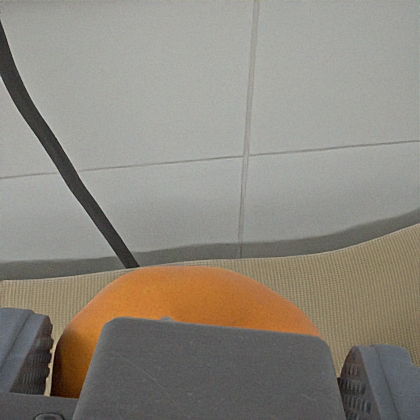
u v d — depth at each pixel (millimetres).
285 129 521
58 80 466
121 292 221
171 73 472
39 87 469
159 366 137
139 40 450
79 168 528
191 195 564
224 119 508
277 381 136
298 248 632
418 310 498
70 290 504
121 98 483
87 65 460
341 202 591
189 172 544
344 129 528
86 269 621
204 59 466
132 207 567
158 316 214
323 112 513
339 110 513
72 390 213
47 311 495
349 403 214
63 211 562
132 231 589
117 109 490
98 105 485
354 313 497
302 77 487
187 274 224
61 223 572
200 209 578
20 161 516
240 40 458
